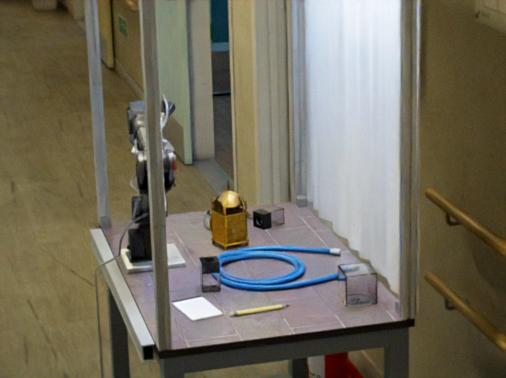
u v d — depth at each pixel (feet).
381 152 11.144
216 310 10.800
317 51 12.486
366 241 11.785
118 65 30.161
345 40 11.778
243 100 19.650
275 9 18.449
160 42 24.415
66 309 17.528
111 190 22.241
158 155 9.714
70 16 37.079
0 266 19.070
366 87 11.382
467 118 11.941
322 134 12.640
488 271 11.841
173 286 11.358
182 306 10.896
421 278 13.435
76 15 36.425
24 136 25.538
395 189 10.859
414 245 10.406
